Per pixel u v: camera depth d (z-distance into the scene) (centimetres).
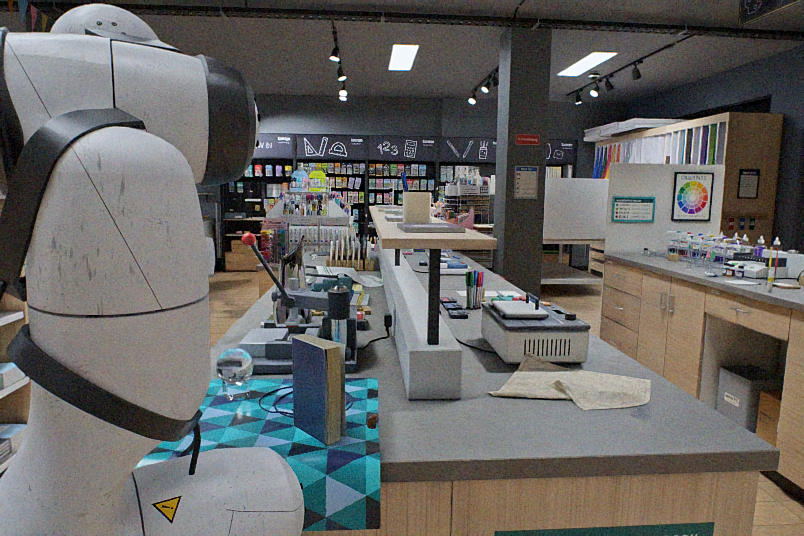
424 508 94.6
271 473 42.5
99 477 32.5
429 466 91.5
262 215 921.3
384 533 94.7
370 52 629.7
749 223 601.4
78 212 30.3
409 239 110.2
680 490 97.8
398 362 144.4
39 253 31.0
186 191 34.4
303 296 138.4
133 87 37.0
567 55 629.0
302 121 915.9
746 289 267.7
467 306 213.0
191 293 34.7
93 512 32.6
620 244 429.0
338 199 619.0
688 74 712.5
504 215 539.0
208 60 41.4
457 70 715.2
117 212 30.8
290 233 588.7
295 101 910.7
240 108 41.1
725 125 601.3
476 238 112.0
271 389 123.0
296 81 799.6
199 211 36.3
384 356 149.6
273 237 591.0
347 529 88.0
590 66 676.0
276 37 572.4
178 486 38.8
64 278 30.6
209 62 41.2
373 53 634.0
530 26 491.5
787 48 578.0
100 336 31.3
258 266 573.1
